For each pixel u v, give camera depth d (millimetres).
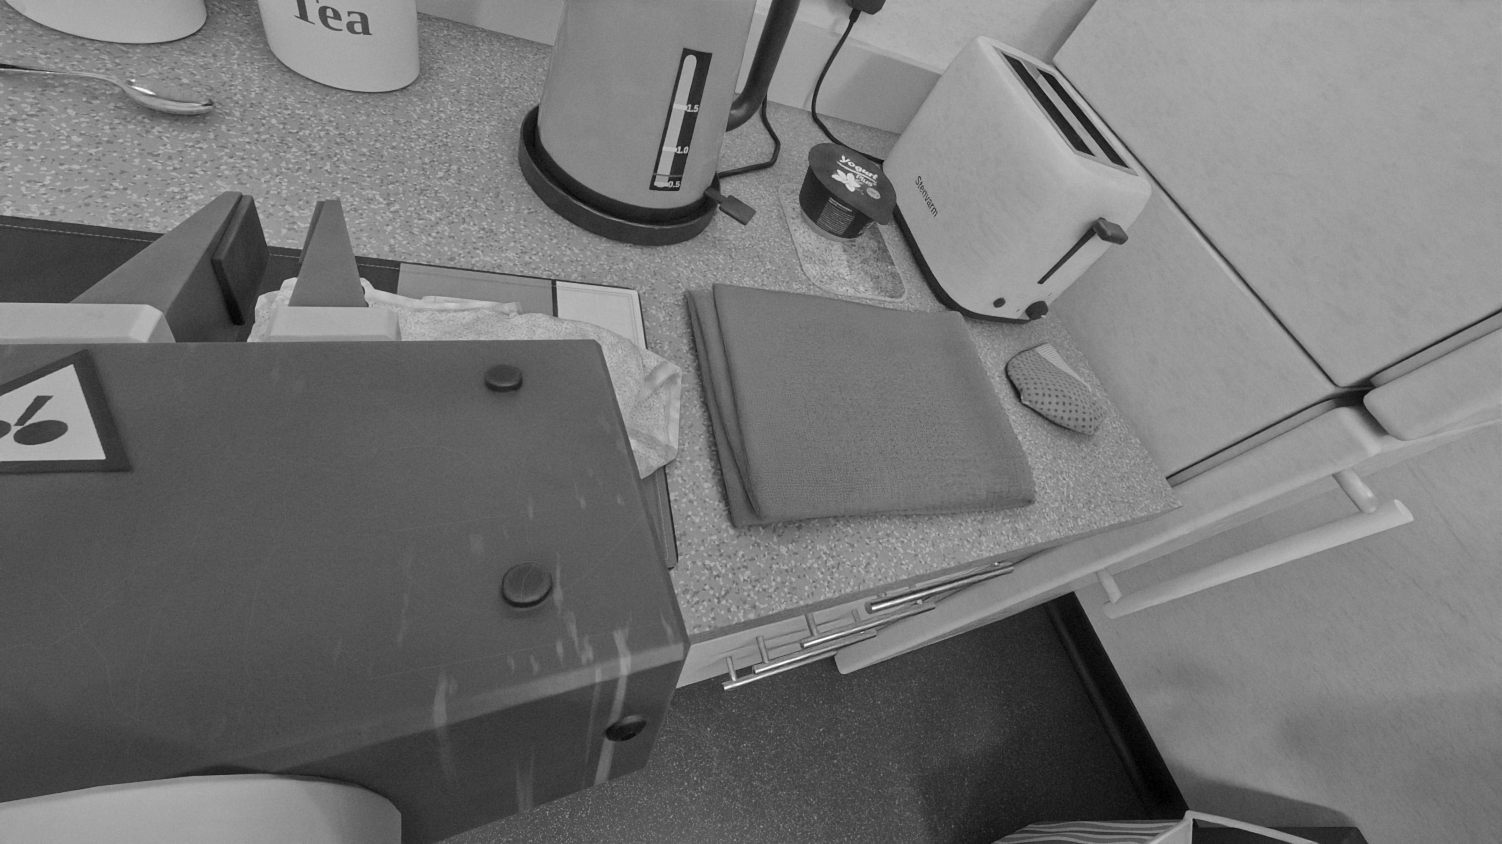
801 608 395
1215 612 1340
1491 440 972
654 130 438
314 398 89
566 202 474
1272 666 1250
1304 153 559
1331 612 1162
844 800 1189
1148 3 674
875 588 426
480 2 565
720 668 977
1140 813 1460
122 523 68
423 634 68
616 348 383
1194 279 646
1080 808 1399
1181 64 647
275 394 88
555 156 468
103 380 82
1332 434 551
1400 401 510
